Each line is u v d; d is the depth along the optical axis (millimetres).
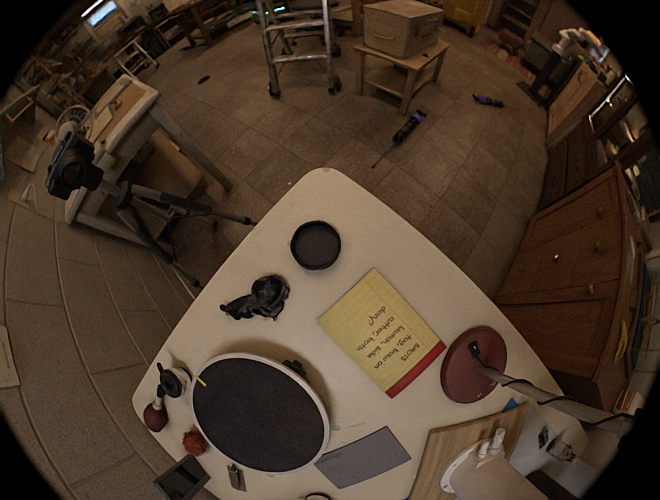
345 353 269
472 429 208
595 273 290
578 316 309
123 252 720
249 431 219
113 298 497
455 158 1093
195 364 285
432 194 1066
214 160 1261
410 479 210
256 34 1685
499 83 1211
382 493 208
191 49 1881
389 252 288
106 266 556
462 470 170
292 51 1399
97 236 598
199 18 1269
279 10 1497
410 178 1095
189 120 1405
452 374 231
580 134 520
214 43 1793
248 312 284
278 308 285
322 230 301
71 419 122
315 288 290
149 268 838
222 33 1873
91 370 256
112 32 1052
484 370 209
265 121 1280
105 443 153
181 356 289
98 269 503
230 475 236
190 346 291
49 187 158
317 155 1177
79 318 314
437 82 1238
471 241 996
